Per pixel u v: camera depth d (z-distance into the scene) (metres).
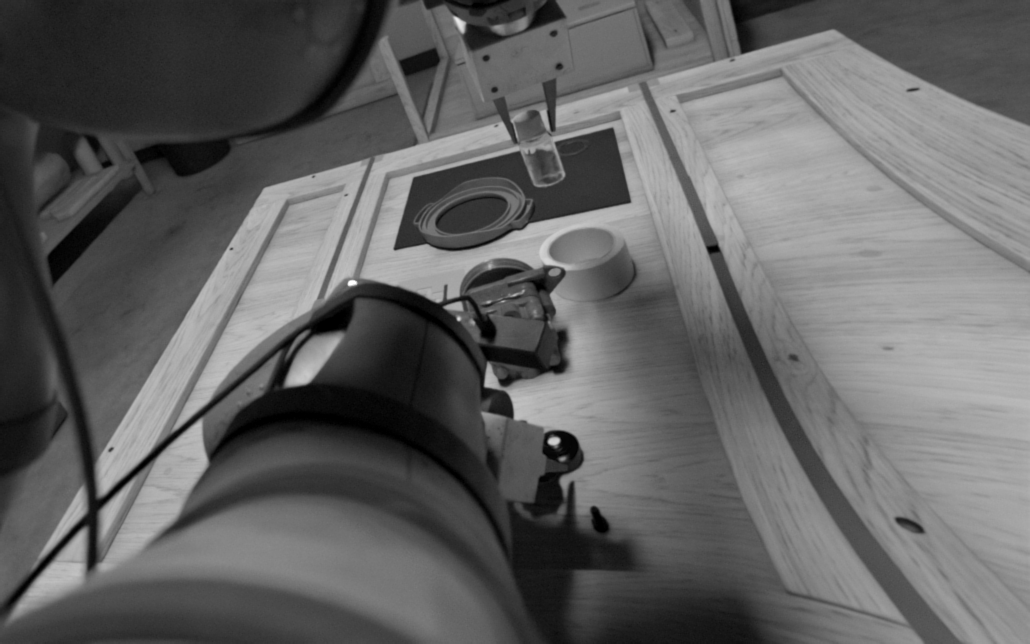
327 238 1.245
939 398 0.593
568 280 0.843
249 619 0.081
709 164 0.943
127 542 0.827
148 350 2.419
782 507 0.535
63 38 0.180
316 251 1.261
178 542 0.132
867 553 0.500
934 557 0.498
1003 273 0.674
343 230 1.243
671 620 0.501
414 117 2.568
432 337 0.365
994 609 0.480
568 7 2.517
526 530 0.620
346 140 3.384
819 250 0.755
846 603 0.487
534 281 0.796
